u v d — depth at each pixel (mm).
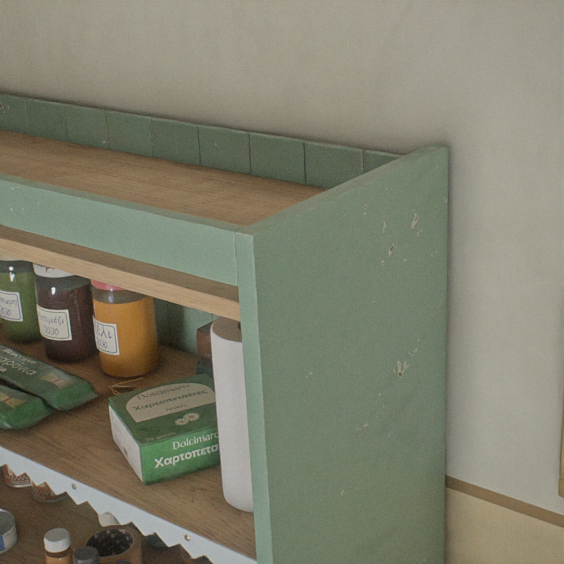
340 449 1293
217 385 1302
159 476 1408
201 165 1610
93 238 1233
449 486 1546
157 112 1662
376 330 1303
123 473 1437
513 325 1391
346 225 1207
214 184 1519
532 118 1280
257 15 1482
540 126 1277
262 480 1191
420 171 1309
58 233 1270
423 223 1340
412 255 1335
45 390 1603
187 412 1454
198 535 1304
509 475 1474
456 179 1372
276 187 1492
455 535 1570
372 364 1312
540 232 1323
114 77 1695
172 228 1147
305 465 1240
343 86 1432
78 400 1602
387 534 1430
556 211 1301
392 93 1389
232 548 1274
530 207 1320
